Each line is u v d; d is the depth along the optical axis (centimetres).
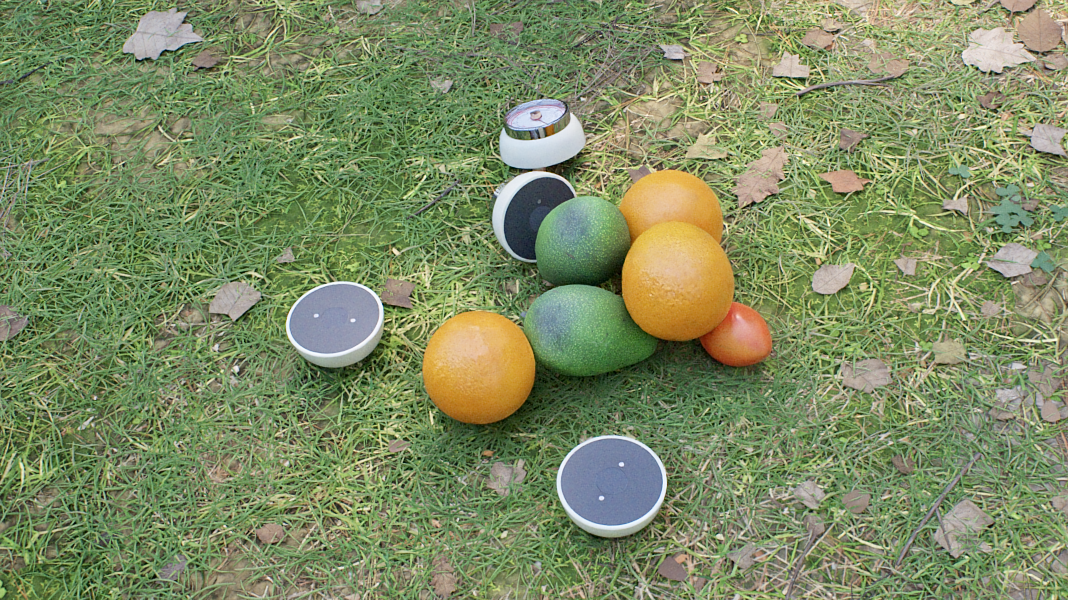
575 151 106.7
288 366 98.2
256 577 87.5
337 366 95.6
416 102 114.9
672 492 89.1
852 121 109.3
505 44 118.5
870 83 111.5
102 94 118.7
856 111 110.0
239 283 103.3
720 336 92.3
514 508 88.7
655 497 85.3
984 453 88.8
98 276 105.2
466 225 105.6
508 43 118.8
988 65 111.6
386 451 92.9
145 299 103.4
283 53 120.6
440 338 89.1
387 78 117.0
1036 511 86.0
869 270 99.3
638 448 87.6
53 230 108.7
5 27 126.0
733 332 91.9
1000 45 113.1
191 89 118.4
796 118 110.2
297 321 96.6
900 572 84.2
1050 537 84.8
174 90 118.3
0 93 119.9
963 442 89.5
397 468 91.9
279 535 89.4
